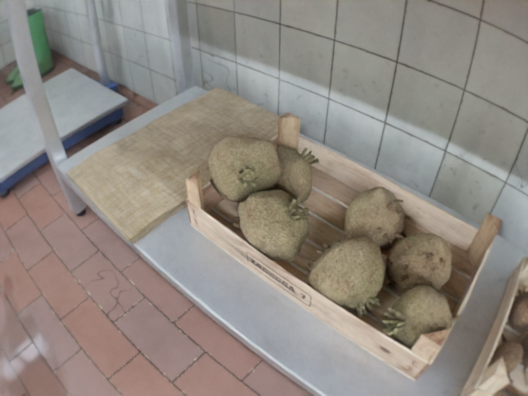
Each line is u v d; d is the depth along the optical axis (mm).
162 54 1263
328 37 813
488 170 713
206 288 650
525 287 576
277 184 744
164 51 1246
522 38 519
